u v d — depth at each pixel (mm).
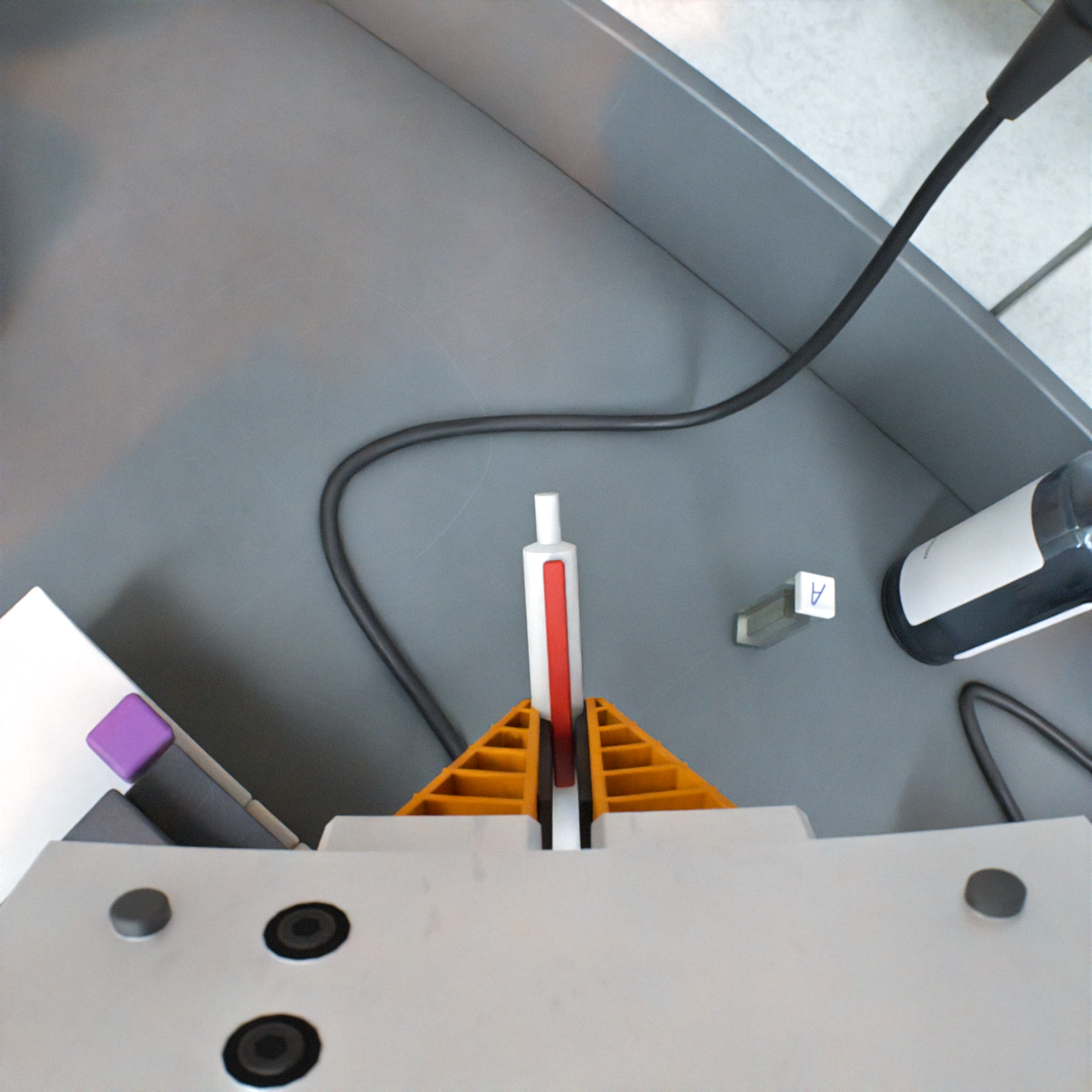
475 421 335
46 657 209
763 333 398
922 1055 68
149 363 312
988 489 386
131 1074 68
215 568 296
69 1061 68
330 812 282
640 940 83
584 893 90
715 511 360
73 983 77
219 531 301
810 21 296
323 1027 74
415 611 312
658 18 329
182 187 338
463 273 362
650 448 360
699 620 342
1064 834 93
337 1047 72
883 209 336
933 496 397
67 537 285
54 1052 69
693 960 80
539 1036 73
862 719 349
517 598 324
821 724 343
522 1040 72
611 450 355
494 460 339
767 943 82
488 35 359
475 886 91
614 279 383
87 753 205
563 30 338
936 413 374
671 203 374
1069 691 386
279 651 294
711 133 338
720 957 80
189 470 304
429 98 388
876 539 379
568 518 340
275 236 343
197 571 294
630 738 155
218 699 283
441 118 386
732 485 366
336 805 284
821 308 370
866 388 387
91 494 292
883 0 276
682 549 350
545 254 377
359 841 111
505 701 311
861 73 300
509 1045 72
